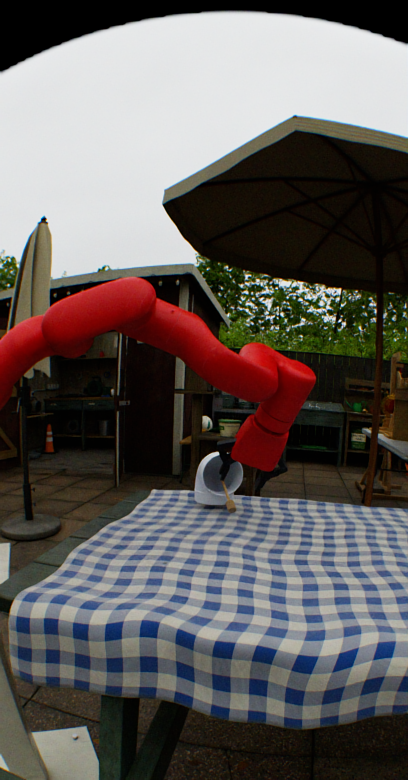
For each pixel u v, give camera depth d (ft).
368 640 1.625
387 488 14.572
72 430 22.713
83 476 15.910
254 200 6.503
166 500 3.715
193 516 3.318
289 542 2.844
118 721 1.965
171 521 3.168
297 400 2.556
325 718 1.609
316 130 3.078
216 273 71.577
